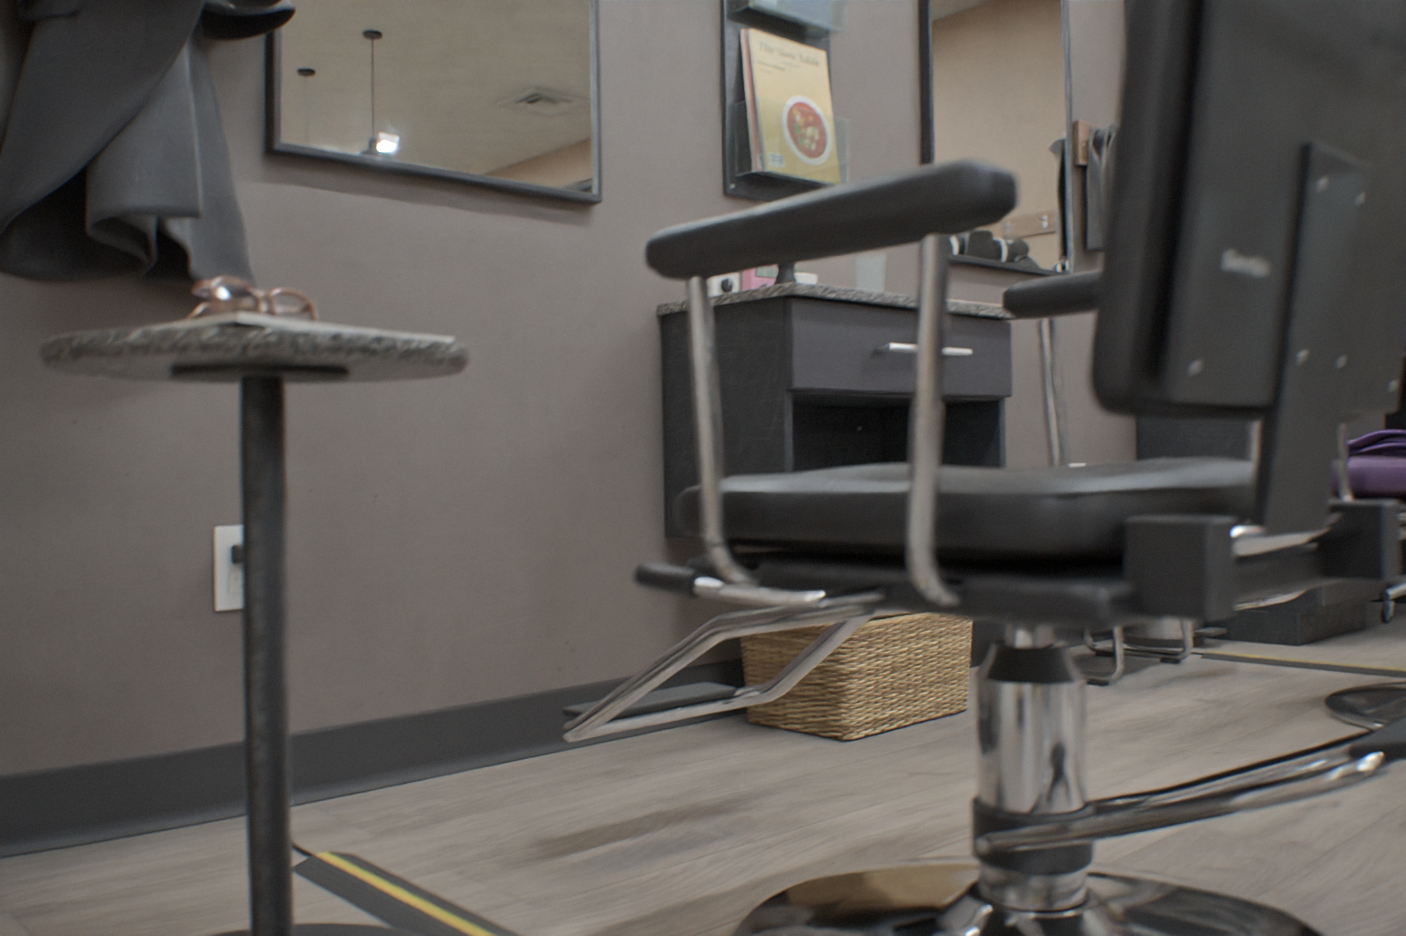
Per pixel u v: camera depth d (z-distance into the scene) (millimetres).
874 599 987
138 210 1446
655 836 1592
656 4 2256
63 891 1384
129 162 1447
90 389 1599
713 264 1054
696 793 1795
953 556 973
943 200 862
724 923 1287
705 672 2304
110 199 1436
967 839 1558
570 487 2108
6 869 1454
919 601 973
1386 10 1000
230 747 1711
